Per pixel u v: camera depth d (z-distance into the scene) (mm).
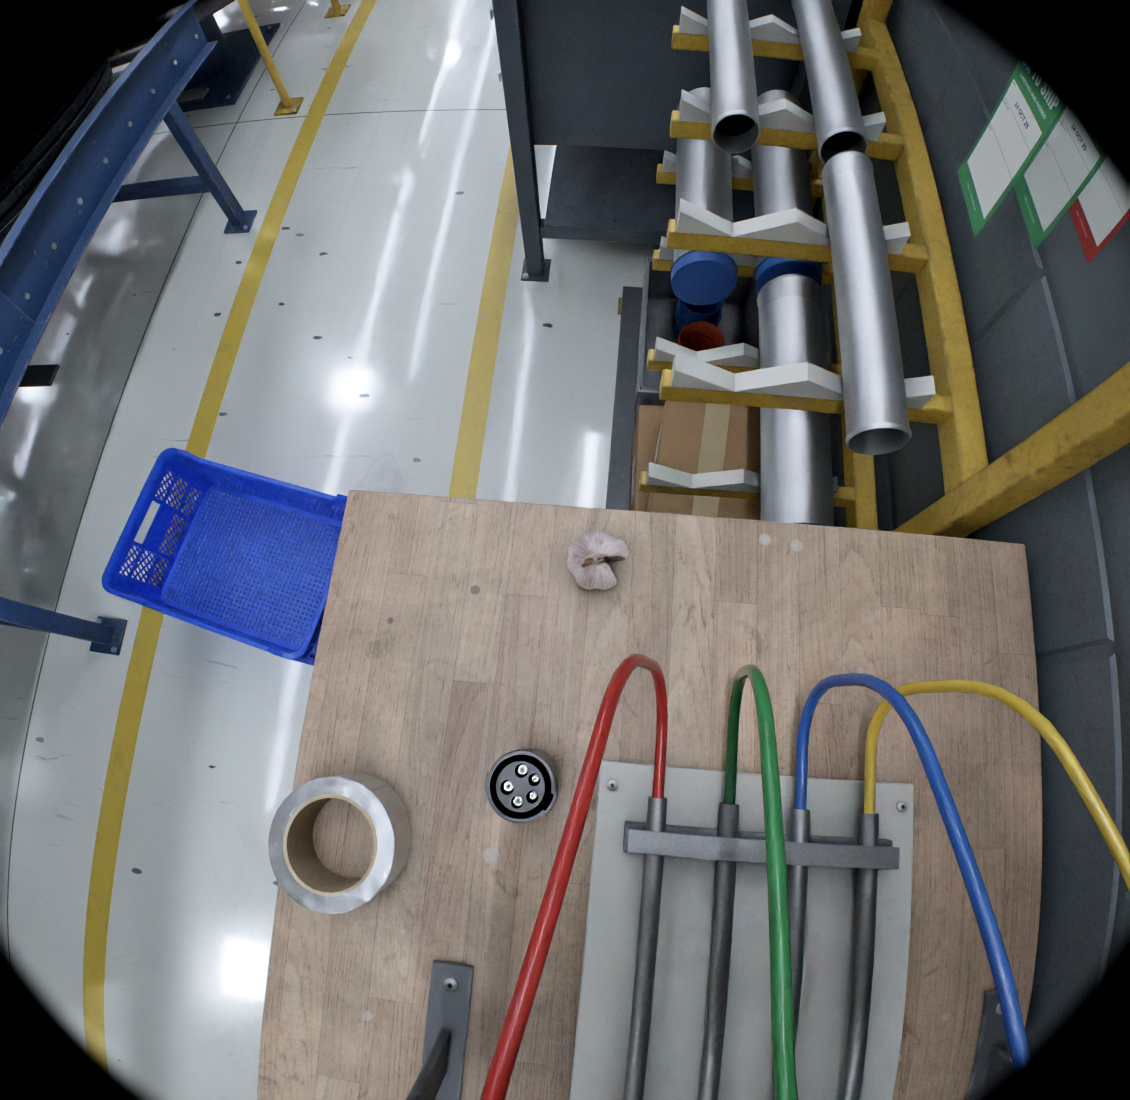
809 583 560
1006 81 576
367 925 493
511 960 482
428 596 571
